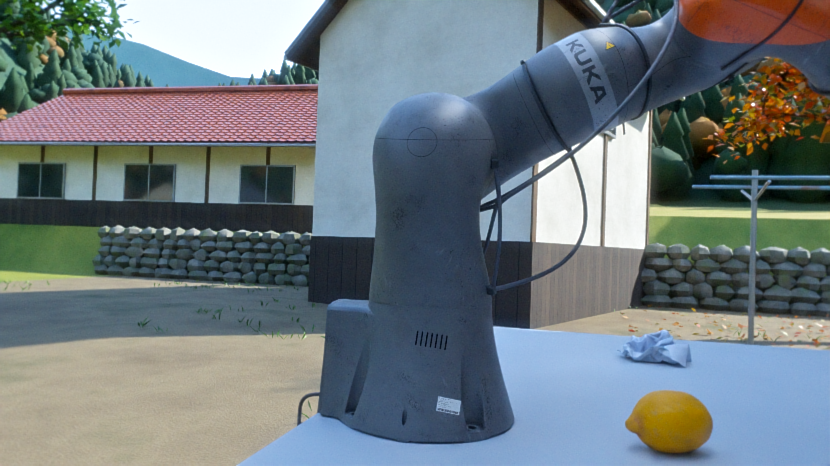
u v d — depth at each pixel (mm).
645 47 730
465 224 712
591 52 708
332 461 613
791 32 643
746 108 6821
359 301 816
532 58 759
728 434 758
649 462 645
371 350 743
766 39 660
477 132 722
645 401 681
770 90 6442
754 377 1129
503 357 1241
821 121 6800
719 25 675
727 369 1200
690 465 640
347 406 752
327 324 789
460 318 722
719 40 691
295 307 8700
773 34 651
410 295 719
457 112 714
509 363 1178
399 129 708
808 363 1305
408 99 746
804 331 8302
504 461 632
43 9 6807
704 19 683
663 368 1185
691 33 712
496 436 715
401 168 698
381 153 723
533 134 763
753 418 838
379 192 729
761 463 655
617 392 965
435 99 729
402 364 709
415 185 693
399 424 686
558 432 740
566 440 710
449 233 705
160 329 6152
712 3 663
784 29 643
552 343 1454
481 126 735
